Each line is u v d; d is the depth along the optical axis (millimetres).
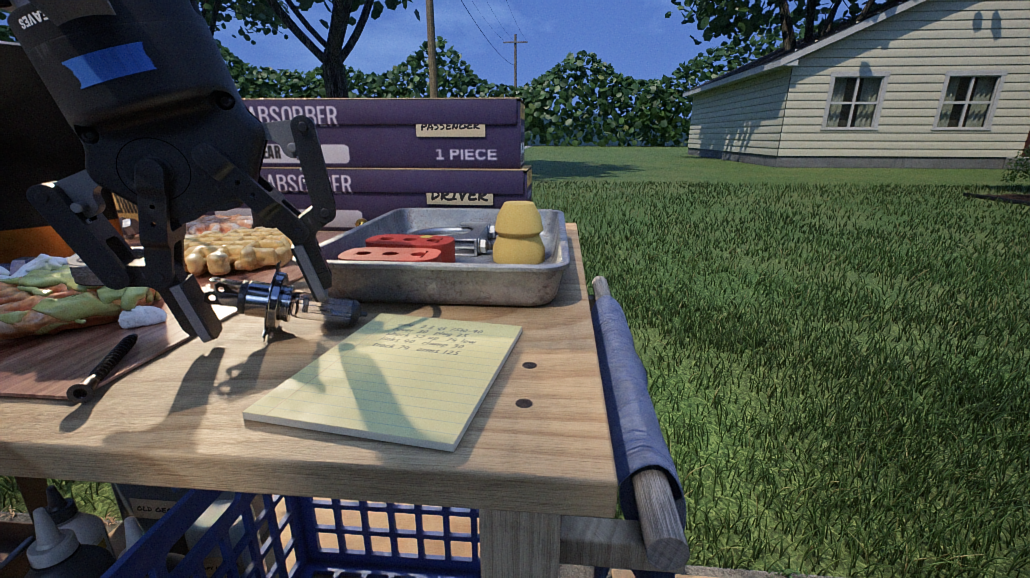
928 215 4851
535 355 271
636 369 395
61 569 497
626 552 257
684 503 280
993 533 944
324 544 758
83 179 235
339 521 692
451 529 787
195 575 492
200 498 491
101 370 236
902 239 3606
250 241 442
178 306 265
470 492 179
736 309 2136
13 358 260
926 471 1166
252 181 250
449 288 340
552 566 220
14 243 415
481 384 231
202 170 246
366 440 195
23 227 418
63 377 240
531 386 237
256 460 184
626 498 485
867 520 976
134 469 191
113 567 398
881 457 1216
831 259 3105
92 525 628
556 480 174
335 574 697
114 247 258
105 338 286
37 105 409
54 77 202
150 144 235
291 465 183
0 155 399
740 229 4058
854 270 2920
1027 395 1462
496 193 582
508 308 344
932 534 988
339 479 183
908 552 933
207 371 252
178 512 462
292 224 267
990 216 4902
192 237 466
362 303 354
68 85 202
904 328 2039
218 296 278
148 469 190
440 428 196
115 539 766
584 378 245
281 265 438
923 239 3787
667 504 255
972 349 1762
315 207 269
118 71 202
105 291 298
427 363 252
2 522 789
